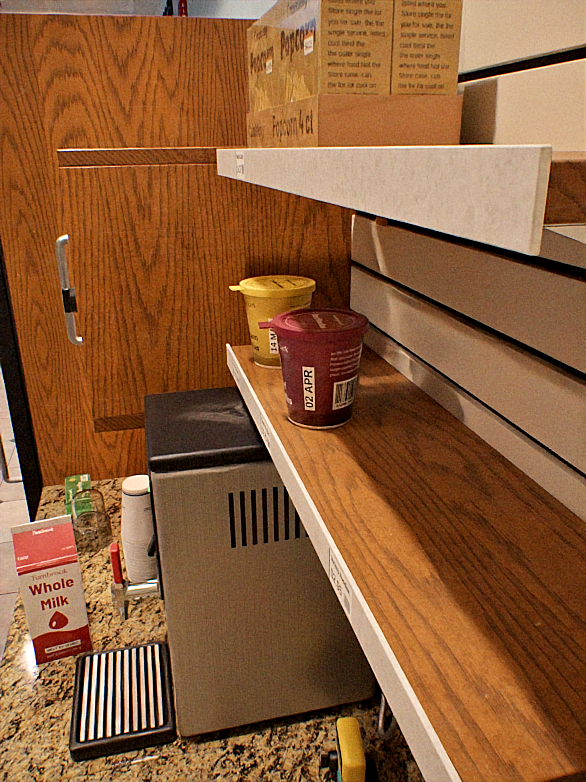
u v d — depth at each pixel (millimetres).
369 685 951
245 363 863
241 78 1403
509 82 532
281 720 951
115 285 909
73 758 885
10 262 1423
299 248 953
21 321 1473
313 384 633
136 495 1193
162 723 916
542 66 502
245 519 796
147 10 4880
